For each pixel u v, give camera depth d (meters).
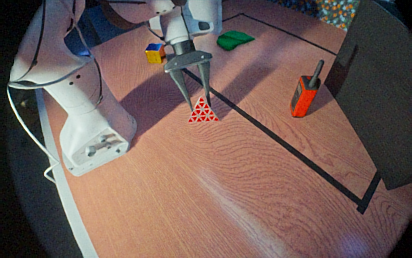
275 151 0.475
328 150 0.471
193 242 0.355
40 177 1.188
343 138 0.492
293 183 0.423
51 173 1.210
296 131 0.511
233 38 0.780
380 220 0.357
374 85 0.417
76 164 0.442
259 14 0.987
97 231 0.365
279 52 0.749
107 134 0.439
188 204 0.401
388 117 0.386
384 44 0.367
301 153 0.469
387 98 0.383
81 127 0.403
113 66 0.727
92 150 0.423
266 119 0.539
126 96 0.615
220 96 0.602
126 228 0.371
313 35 0.840
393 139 0.376
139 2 0.341
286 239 0.353
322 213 0.379
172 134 0.516
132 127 0.512
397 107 0.358
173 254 0.342
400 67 0.336
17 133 1.441
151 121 0.546
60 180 0.438
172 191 0.420
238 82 0.641
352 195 0.397
